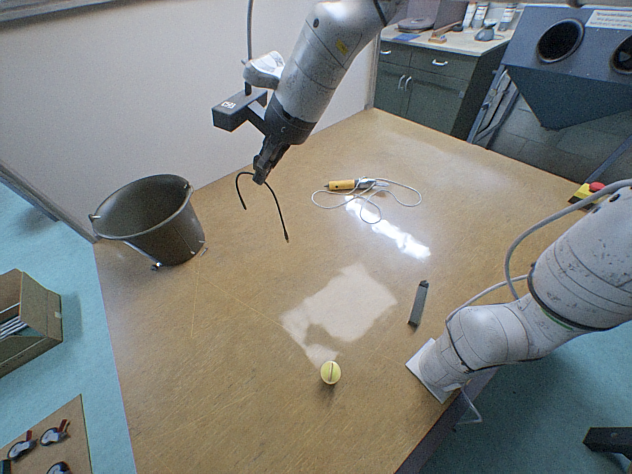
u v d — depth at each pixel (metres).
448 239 0.879
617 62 1.224
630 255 0.190
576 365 1.220
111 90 0.819
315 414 0.592
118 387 1.362
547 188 0.990
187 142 1.060
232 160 1.241
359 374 0.636
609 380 1.169
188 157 1.100
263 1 0.928
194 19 0.840
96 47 0.743
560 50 1.686
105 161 0.924
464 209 0.962
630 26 1.131
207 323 0.766
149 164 1.021
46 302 1.642
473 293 0.744
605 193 0.199
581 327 0.255
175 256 0.877
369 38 0.269
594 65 1.272
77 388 1.379
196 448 0.573
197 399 0.636
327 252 0.894
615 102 1.321
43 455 1.196
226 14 0.884
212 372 0.674
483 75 1.811
